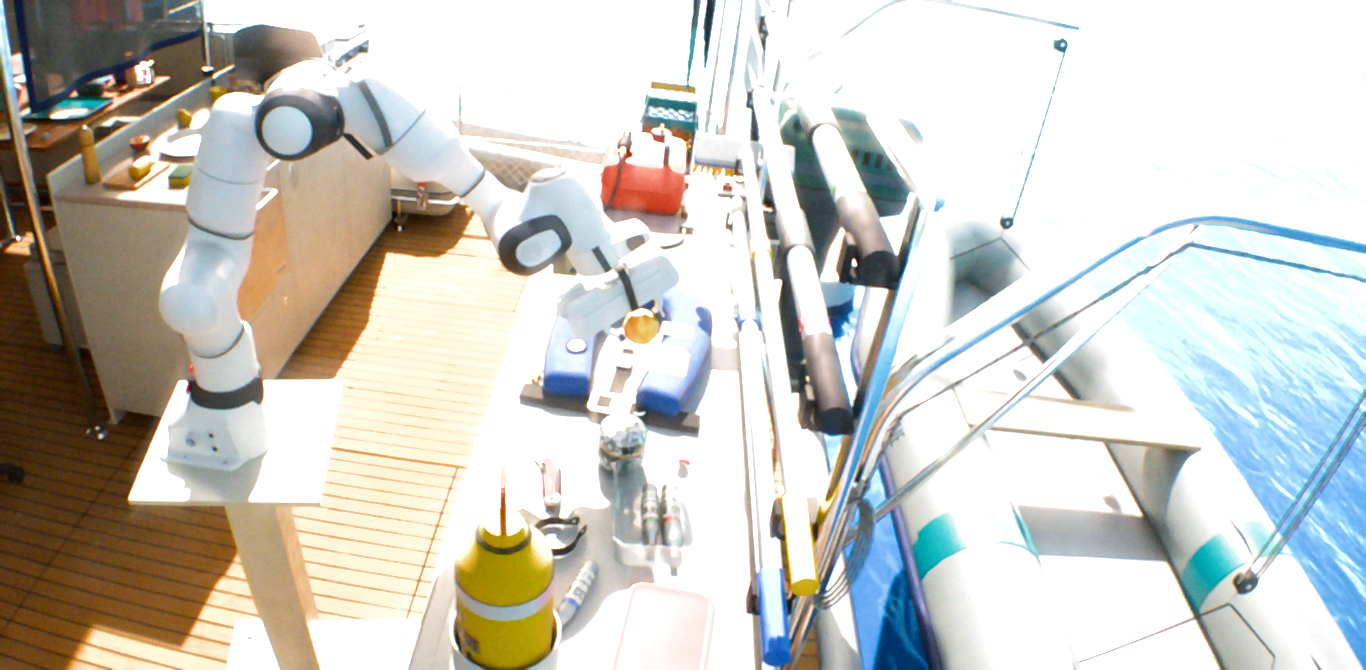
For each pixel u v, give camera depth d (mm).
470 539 900
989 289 4003
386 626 2063
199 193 1059
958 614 2055
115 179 2129
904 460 2628
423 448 2697
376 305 3397
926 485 2471
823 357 805
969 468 2460
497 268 3789
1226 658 2175
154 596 1997
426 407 2880
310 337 3139
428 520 2428
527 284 3698
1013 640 1904
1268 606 2099
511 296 3593
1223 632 2210
